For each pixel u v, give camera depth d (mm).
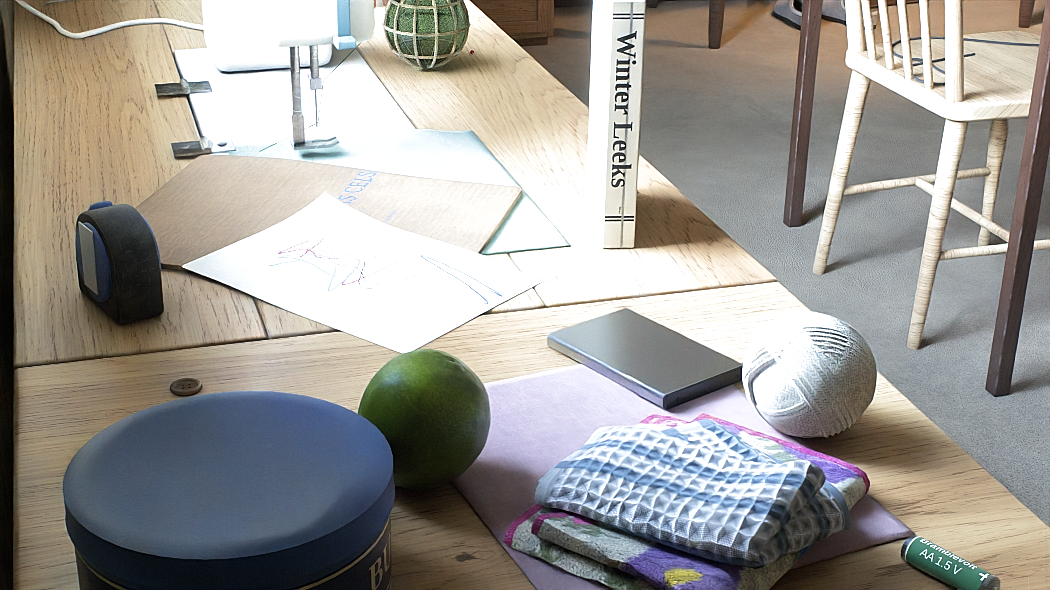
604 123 1107
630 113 1091
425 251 1109
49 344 976
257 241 1122
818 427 858
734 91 4125
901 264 3061
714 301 1052
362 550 688
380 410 791
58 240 1133
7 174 1554
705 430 820
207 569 644
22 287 1055
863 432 890
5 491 1029
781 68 4336
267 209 1180
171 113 1413
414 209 1187
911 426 897
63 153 1308
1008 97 2567
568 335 979
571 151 1333
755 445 842
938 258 2652
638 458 782
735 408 910
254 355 967
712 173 3530
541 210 1200
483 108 1442
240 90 1472
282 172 1246
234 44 1505
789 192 3207
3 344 1183
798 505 737
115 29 1681
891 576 759
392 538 782
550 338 979
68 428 879
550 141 1357
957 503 821
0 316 1184
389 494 704
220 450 724
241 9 1493
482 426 802
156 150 1319
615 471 774
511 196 1215
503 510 805
